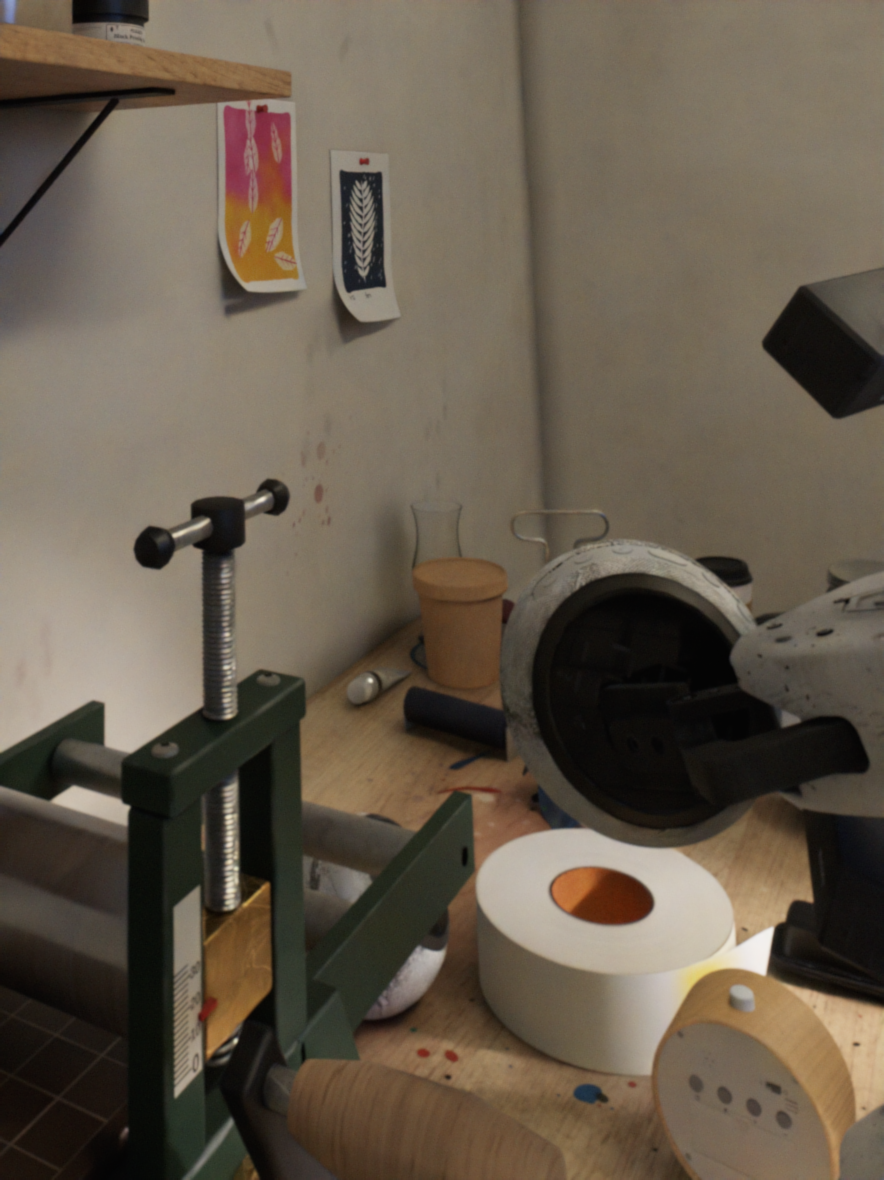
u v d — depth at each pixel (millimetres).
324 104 1341
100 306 974
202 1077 415
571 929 717
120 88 790
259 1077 373
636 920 725
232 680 458
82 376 947
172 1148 398
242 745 450
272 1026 459
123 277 1004
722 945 699
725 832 920
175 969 408
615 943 703
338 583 1267
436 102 1619
